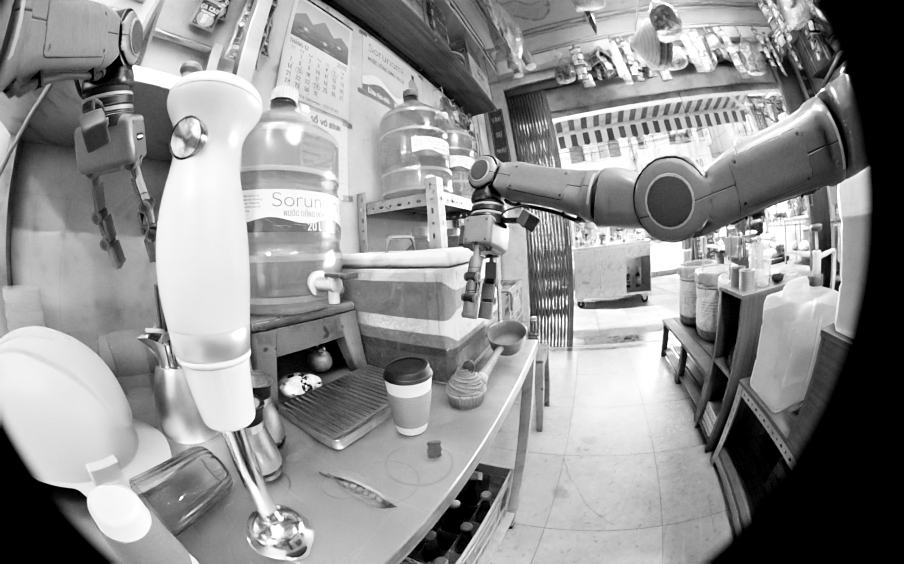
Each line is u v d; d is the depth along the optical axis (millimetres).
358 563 94
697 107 2377
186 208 118
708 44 1131
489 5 1107
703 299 942
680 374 960
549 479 699
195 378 109
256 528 97
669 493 320
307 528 118
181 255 112
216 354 116
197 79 121
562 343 2206
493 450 993
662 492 347
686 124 2585
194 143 125
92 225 308
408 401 297
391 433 307
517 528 483
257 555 78
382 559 100
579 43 1905
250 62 356
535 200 386
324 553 100
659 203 214
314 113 877
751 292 451
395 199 919
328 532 127
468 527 364
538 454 885
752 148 118
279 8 751
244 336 138
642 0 1382
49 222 214
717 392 536
